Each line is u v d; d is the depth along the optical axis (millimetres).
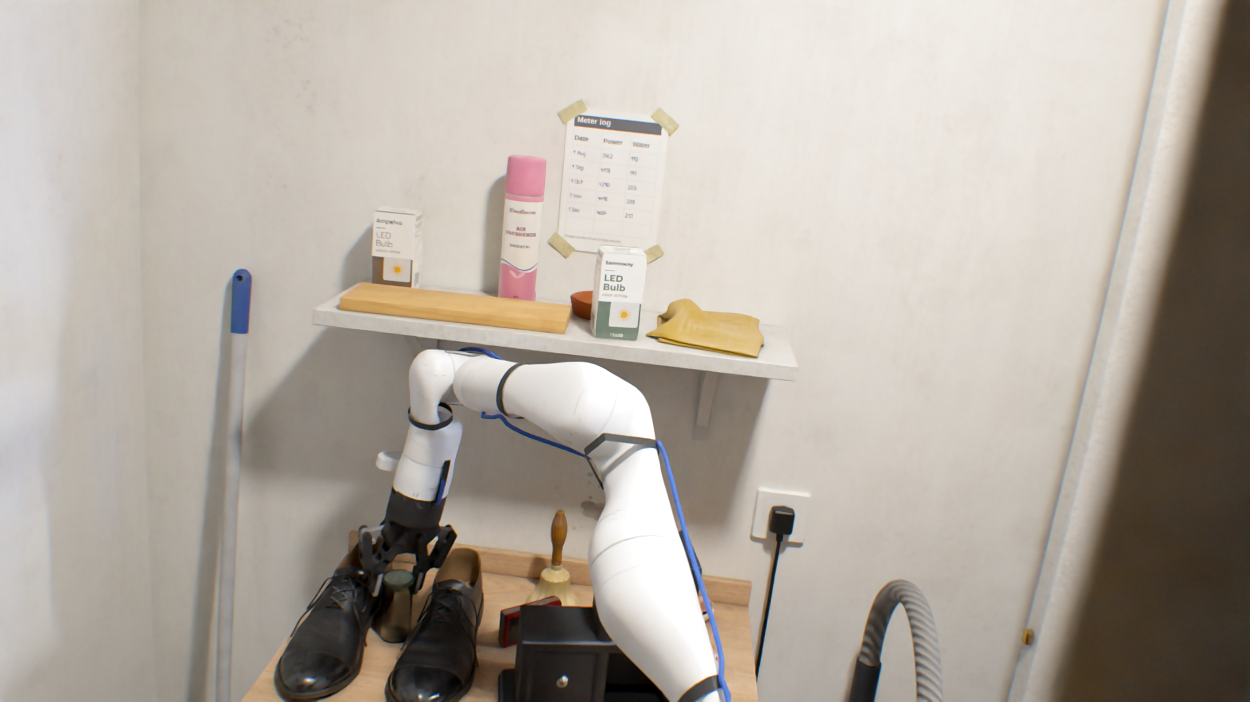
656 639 832
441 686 1245
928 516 1533
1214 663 105
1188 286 95
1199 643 104
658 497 944
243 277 1491
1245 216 93
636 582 855
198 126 1459
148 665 1686
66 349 1350
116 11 1364
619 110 1409
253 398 1565
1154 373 97
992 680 1598
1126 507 101
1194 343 96
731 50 1377
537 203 1382
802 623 1596
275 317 1527
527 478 1566
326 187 1469
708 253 1452
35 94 1212
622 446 1031
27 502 1296
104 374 1454
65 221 1312
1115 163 1377
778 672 1622
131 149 1453
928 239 1424
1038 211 1402
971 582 1556
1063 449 1490
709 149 1413
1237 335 96
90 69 1322
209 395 1569
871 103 1381
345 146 1451
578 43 1389
